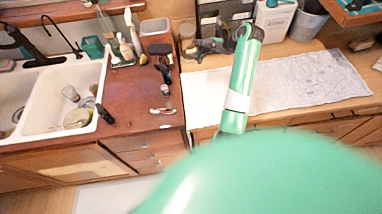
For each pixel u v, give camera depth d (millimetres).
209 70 1043
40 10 994
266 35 1077
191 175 73
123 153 1120
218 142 82
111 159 1180
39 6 1017
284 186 67
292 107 884
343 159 71
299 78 973
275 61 1040
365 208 62
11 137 876
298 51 1081
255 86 972
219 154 76
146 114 893
